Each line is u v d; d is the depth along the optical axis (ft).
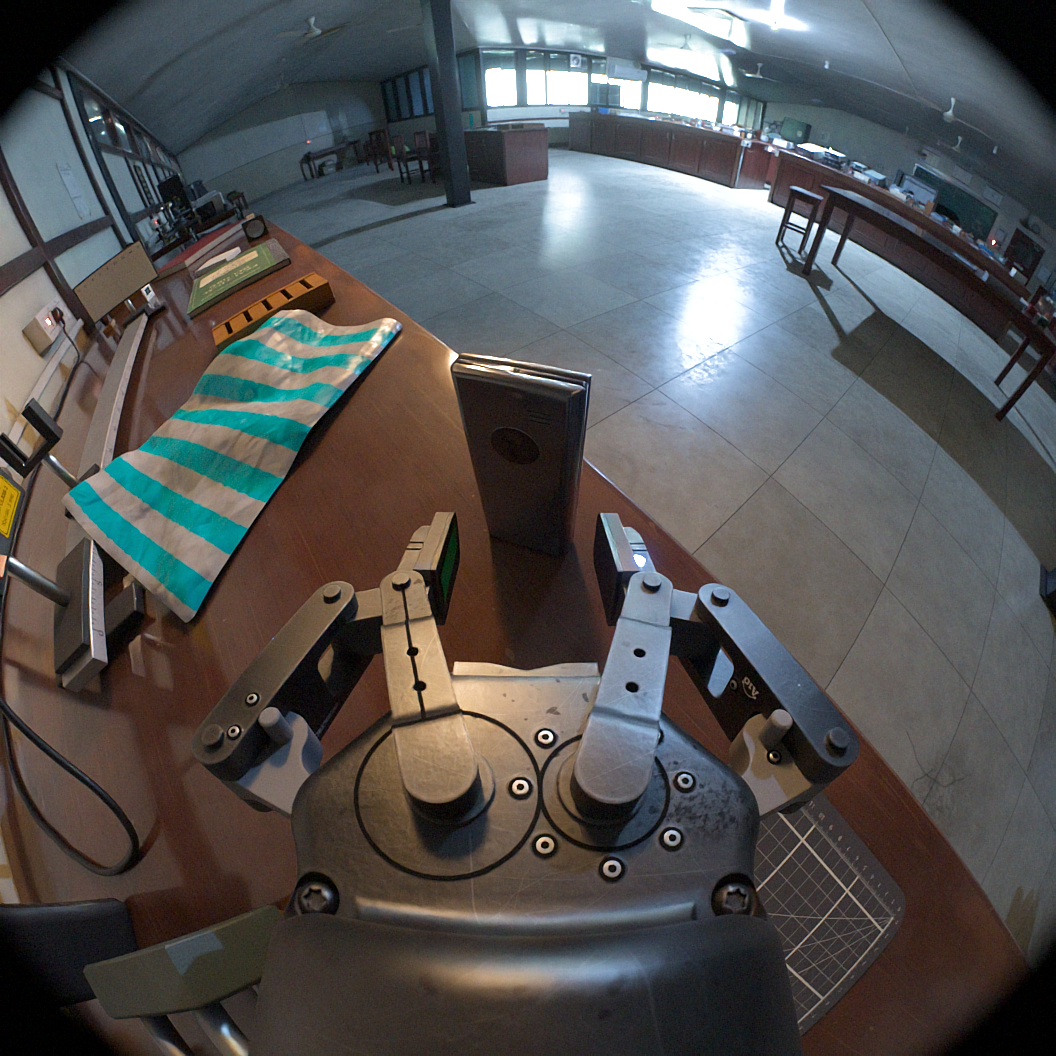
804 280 7.689
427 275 7.435
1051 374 7.603
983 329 8.292
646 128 14.650
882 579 3.529
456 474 0.832
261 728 0.207
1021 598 3.097
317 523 0.782
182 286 2.013
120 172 3.417
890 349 6.180
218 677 0.606
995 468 4.413
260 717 0.204
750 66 14.031
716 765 0.192
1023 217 10.088
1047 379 7.341
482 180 13.043
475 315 6.305
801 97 18.731
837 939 0.310
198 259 2.458
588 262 7.489
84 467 0.846
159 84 3.213
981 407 5.392
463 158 9.441
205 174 17.182
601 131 16.652
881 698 2.866
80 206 1.933
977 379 6.052
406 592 0.322
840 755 0.178
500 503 0.631
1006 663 2.702
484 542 0.745
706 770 0.189
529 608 0.676
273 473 0.844
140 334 1.486
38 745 0.289
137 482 0.825
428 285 7.134
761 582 3.625
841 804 0.453
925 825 0.386
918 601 3.339
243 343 1.043
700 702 0.577
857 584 3.528
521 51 13.486
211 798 0.482
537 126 10.744
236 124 15.550
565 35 11.811
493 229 8.990
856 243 11.186
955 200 15.724
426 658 0.241
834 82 10.949
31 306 1.235
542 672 0.261
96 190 2.321
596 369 5.365
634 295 6.615
